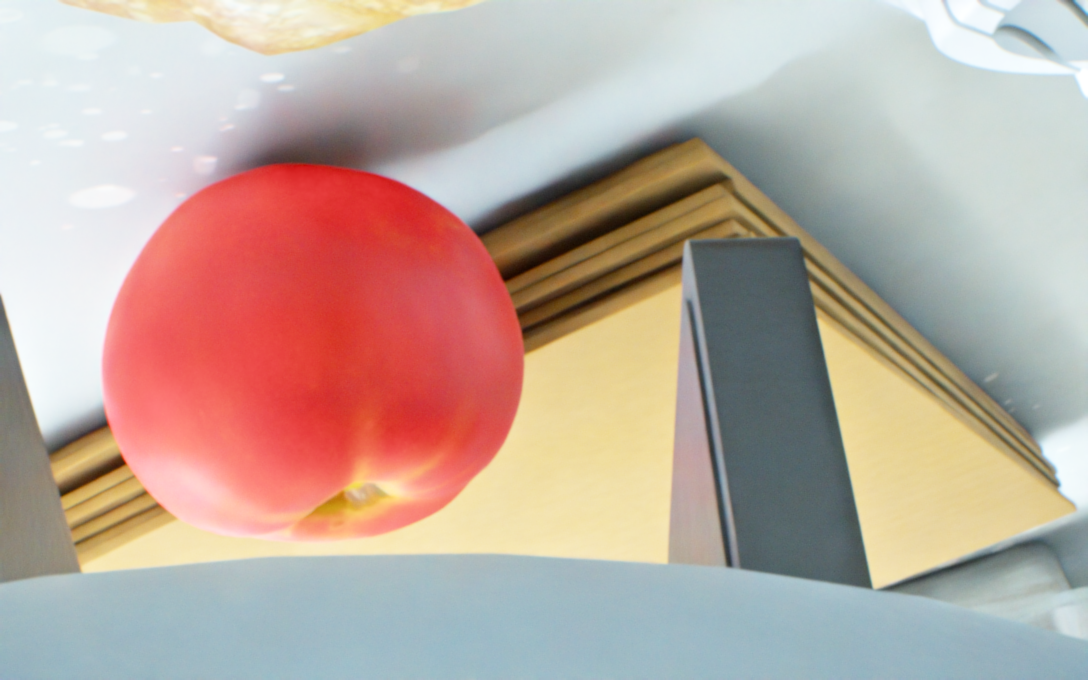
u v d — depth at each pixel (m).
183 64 0.262
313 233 0.271
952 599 0.741
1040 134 0.364
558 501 0.424
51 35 0.245
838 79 0.321
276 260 0.269
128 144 0.279
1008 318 0.470
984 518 0.556
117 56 0.255
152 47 0.256
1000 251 0.423
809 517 0.061
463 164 0.316
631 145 0.326
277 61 0.269
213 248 0.273
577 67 0.294
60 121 0.267
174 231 0.281
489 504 0.412
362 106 0.288
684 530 0.074
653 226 0.325
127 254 0.313
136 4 0.155
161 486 0.285
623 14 0.282
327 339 0.268
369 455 0.278
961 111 0.345
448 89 0.290
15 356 0.073
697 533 0.069
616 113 0.313
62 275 0.314
